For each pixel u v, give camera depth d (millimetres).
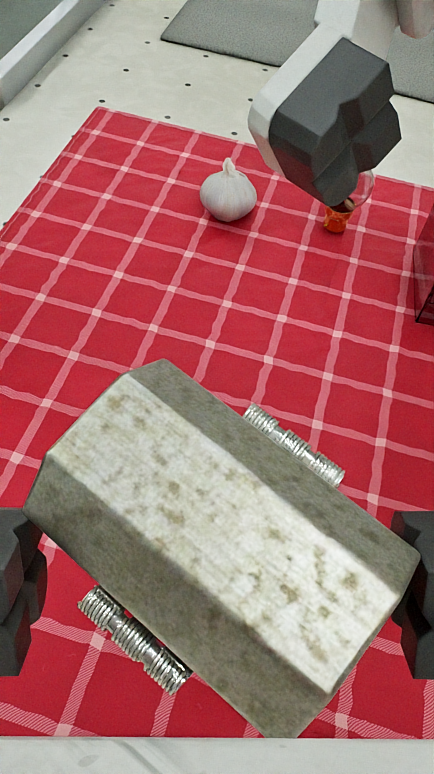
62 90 720
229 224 604
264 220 613
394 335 537
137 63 772
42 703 346
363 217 630
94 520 82
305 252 590
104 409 85
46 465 84
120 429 84
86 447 84
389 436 474
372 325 542
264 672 75
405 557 82
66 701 347
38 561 100
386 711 360
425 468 460
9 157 636
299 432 469
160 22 842
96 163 642
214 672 78
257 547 78
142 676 359
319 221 620
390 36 117
